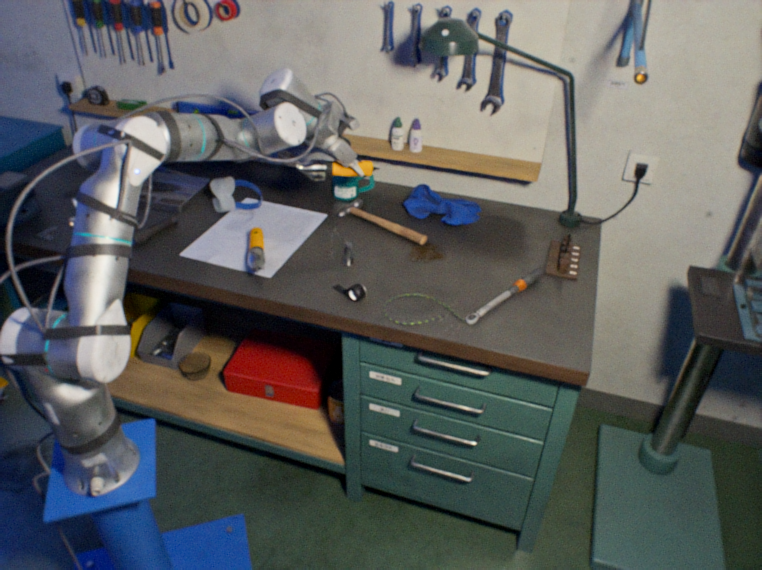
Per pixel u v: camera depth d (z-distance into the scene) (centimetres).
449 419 170.4
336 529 199.3
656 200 189.6
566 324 153.9
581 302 161.4
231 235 185.1
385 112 199.7
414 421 174.0
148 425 145.0
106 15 212.0
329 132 152.4
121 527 139.7
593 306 160.1
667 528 195.3
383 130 203.5
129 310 253.4
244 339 232.6
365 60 192.0
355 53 191.7
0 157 217.3
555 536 198.5
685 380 190.8
